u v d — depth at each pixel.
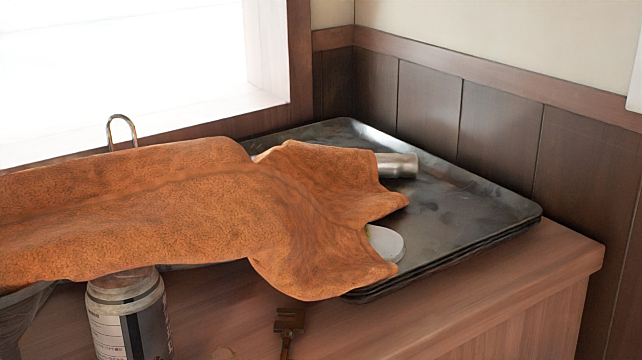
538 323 0.655
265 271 0.510
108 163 0.507
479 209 0.702
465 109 0.799
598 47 0.630
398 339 0.531
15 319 0.421
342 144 0.876
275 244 0.486
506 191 0.708
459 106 0.806
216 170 0.499
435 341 0.540
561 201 0.714
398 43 0.862
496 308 0.578
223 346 0.504
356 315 0.560
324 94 0.953
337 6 0.912
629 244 0.658
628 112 0.615
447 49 0.792
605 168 0.658
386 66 0.905
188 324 0.553
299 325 0.535
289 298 0.584
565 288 0.662
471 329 0.566
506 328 0.622
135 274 0.439
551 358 0.699
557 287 0.629
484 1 0.731
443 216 0.689
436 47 0.806
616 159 0.645
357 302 0.557
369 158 0.751
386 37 0.879
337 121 0.924
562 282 0.631
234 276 0.618
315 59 0.922
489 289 0.592
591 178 0.674
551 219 0.732
